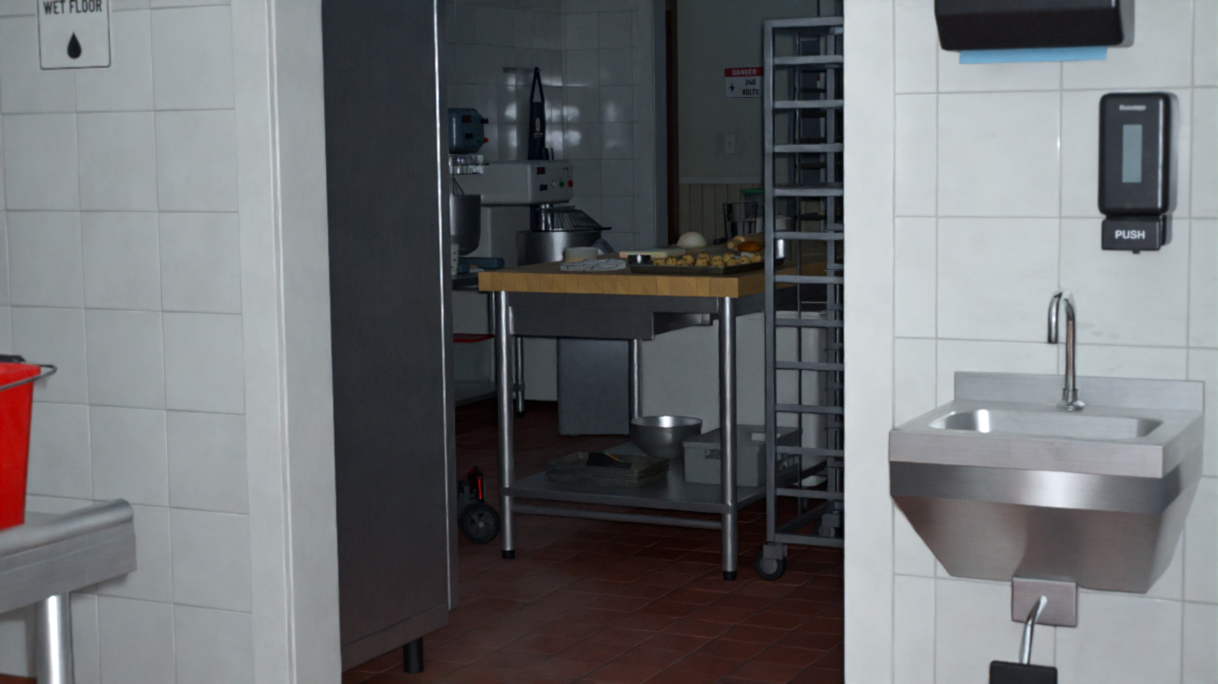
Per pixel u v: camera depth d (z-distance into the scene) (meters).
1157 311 3.021
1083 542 2.814
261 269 3.757
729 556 5.633
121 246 3.929
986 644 3.201
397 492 4.516
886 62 3.155
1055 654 3.152
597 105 10.630
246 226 3.762
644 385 6.838
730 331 5.563
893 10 3.145
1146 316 3.029
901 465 2.856
